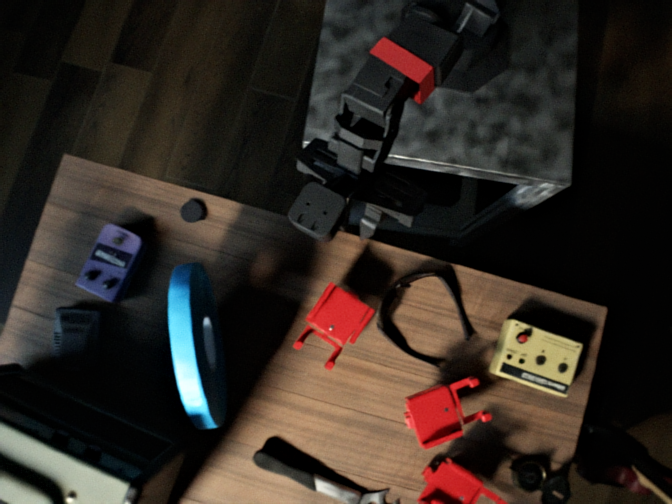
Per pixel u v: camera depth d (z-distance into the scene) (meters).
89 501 0.615
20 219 1.711
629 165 1.803
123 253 0.908
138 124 1.769
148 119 1.773
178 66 1.803
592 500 1.637
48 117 1.764
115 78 1.790
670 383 1.698
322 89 0.988
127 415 0.886
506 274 1.734
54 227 0.951
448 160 0.976
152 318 0.933
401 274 0.958
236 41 1.822
